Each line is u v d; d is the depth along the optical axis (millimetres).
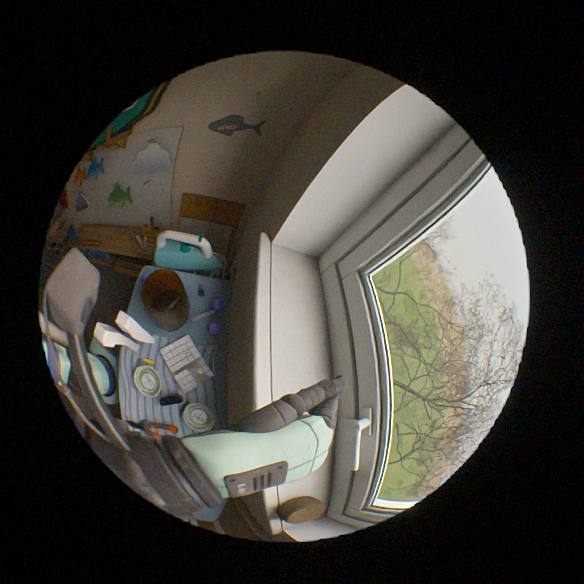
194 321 458
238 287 837
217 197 892
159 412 275
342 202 315
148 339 313
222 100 274
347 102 150
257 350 296
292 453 63
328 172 250
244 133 516
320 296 430
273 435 71
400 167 198
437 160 109
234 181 805
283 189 452
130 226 843
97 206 463
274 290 372
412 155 156
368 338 288
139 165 424
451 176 99
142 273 419
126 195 566
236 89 219
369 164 216
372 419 213
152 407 270
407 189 207
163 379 333
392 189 244
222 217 1025
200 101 231
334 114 209
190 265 513
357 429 199
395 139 139
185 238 431
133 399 244
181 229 1018
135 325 233
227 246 1242
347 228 382
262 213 671
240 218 1058
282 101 337
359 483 134
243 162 693
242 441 61
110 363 285
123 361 278
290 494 145
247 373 437
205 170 690
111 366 283
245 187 856
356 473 162
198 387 376
